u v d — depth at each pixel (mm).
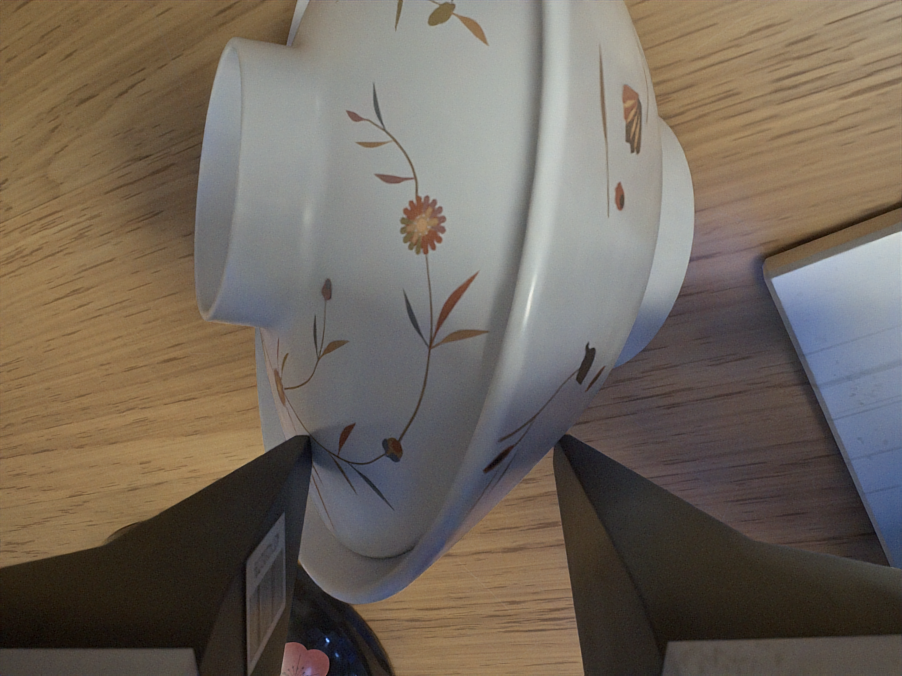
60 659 63
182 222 221
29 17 201
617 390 206
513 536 245
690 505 97
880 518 190
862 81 153
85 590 74
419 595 273
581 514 104
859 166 161
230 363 243
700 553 83
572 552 111
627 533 89
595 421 213
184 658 63
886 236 156
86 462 292
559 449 123
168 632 69
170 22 190
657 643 69
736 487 211
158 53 196
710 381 197
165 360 251
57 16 199
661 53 161
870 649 65
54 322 258
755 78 158
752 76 158
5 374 280
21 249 245
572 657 266
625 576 80
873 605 73
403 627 286
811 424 195
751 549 84
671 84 164
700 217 176
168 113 204
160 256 229
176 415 263
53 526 321
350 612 286
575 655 265
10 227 242
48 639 68
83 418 279
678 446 210
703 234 178
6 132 223
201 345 243
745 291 182
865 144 158
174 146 208
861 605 73
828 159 162
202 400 255
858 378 173
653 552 84
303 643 274
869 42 149
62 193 228
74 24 198
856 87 154
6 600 72
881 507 188
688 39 158
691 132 168
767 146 164
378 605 283
